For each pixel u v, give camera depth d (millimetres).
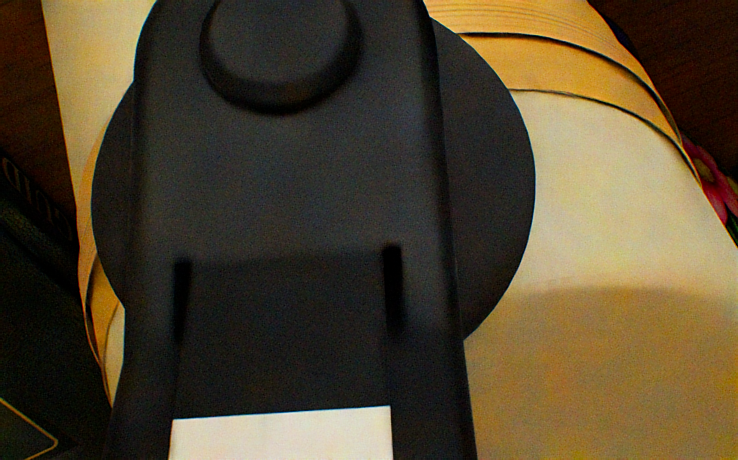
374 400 74
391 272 87
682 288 118
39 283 285
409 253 84
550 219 116
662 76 316
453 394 76
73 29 162
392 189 86
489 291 104
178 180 87
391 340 81
